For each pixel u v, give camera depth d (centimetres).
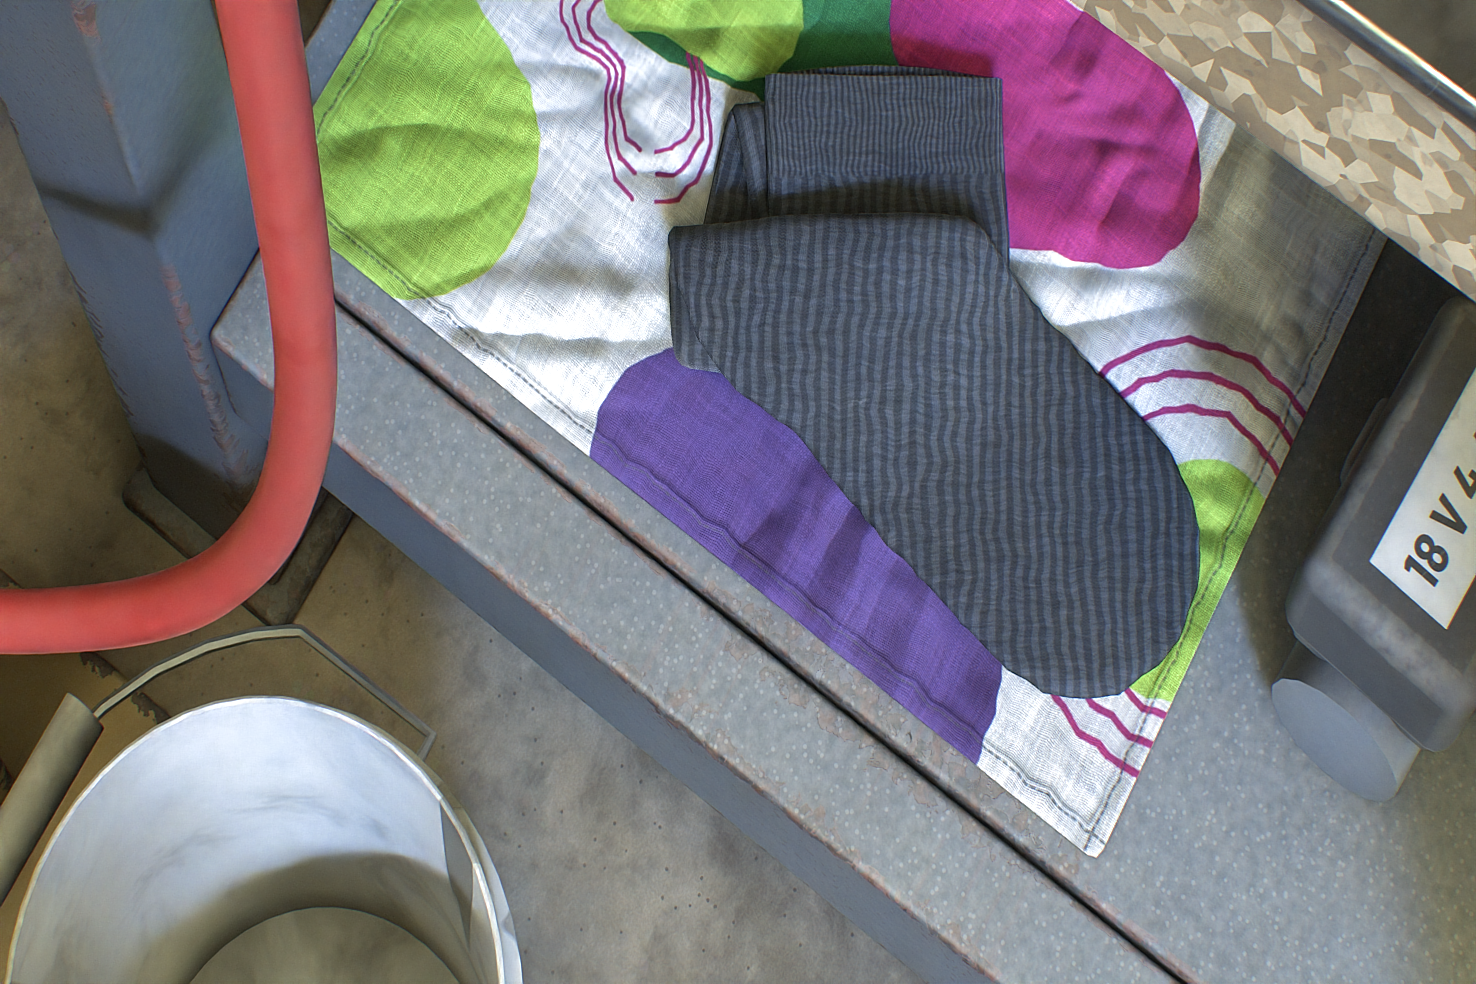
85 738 113.0
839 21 113.3
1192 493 107.8
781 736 105.6
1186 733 105.3
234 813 116.6
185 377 113.1
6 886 111.6
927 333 107.9
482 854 109.5
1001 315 108.8
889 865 104.2
